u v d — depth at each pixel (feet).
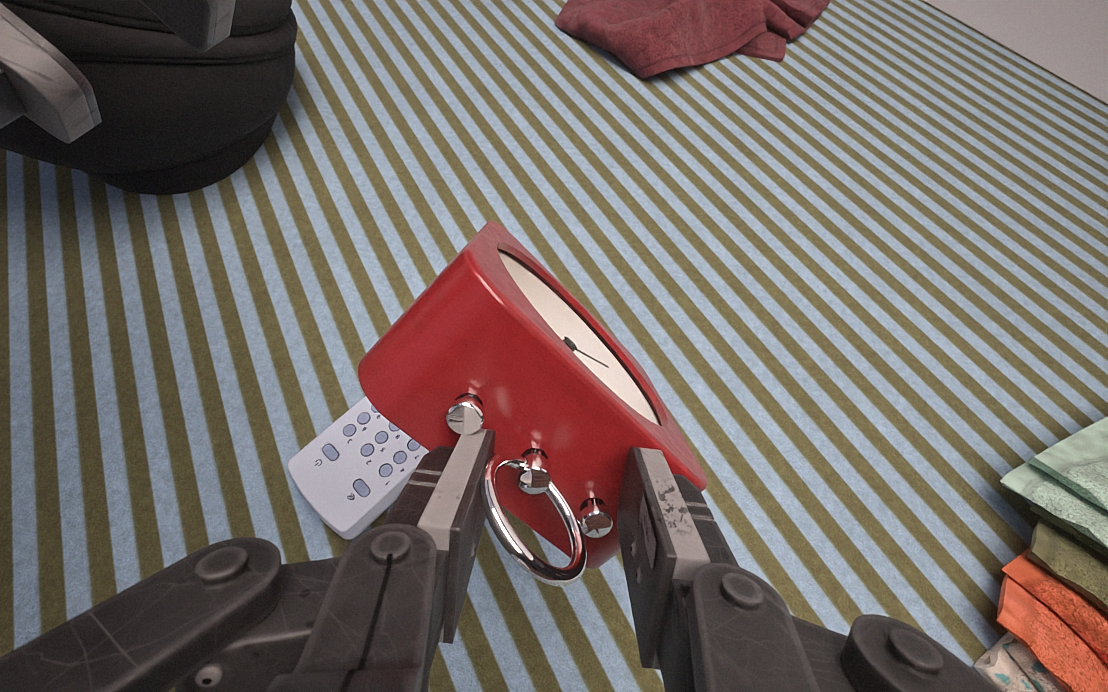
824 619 0.749
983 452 0.899
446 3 1.646
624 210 1.180
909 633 0.176
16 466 0.816
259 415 0.878
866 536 0.814
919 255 1.144
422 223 1.132
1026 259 1.152
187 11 0.280
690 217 1.177
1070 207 1.251
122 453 0.834
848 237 1.165
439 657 0.704
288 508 0.799
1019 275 1.125
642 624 0.243
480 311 0.301
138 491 0.803
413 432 0.333
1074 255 1.165
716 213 1.188
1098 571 0.701
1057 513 0.740
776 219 1.186
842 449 0.891
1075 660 0.667
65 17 0.759
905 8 1.760
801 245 1.145
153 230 1.088
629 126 1.347
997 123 1.425
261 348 0.948
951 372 0.984
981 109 1.458
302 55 1.457
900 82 1.514
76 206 1.115
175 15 0.289
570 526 0.312
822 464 0.875
